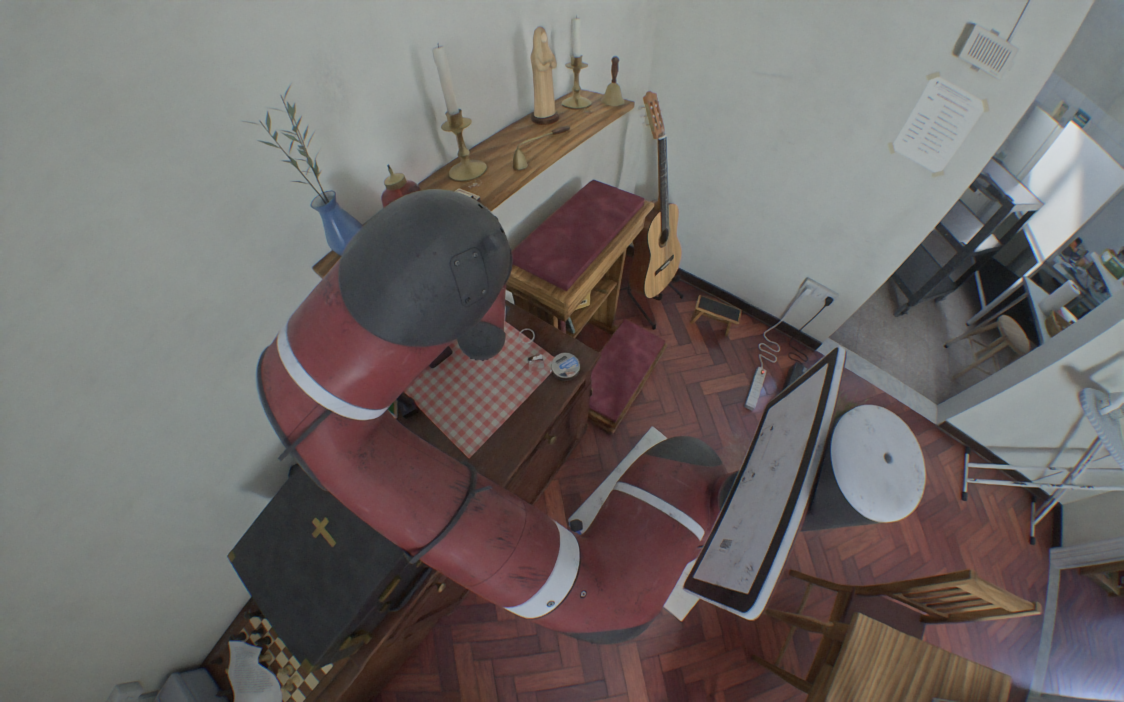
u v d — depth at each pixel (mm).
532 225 1146
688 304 1971
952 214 1500
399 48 471
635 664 1085
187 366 420
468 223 200
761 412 1614
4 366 163
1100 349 607
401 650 901
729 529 301
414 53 498
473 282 208
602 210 1077
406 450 265
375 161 567
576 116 813
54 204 179
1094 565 728
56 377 232
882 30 648
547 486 1387
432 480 261
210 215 368
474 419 821
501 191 639
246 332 500
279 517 539
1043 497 1106
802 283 1553
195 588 535
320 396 200
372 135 532
